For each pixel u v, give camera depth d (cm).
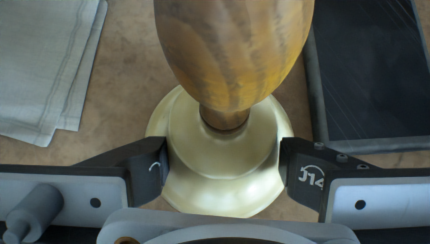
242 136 12.1
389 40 18.2
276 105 17.8
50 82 18.8
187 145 12.5
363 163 11.7
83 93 18.7
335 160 12.1
